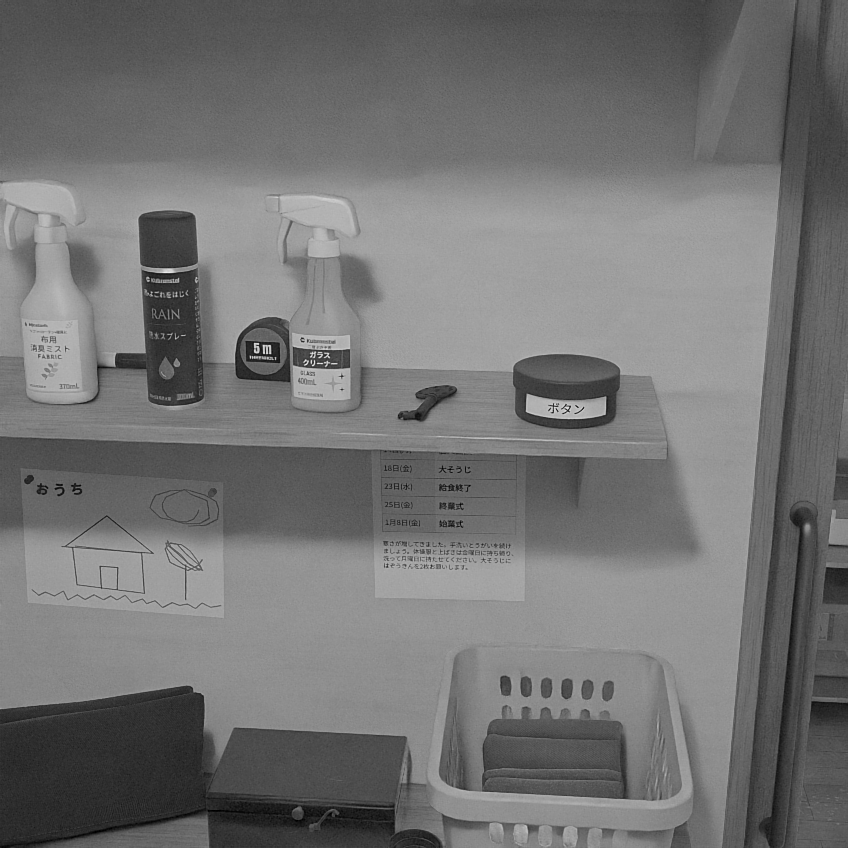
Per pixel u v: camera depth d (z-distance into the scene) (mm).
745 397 1574
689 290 1542
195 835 1656
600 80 1479
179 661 1744
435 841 1535
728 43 1238
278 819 1593
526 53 1477
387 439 1372
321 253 1389
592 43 1468
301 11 1484
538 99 1491
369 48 1490
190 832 1662
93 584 1719
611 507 1630
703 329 1554
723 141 1488
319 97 1511
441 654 1709
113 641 1743
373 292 1574
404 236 1550
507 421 1412
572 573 1660
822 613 3750
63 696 1775
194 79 1516
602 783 1500
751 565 1624
